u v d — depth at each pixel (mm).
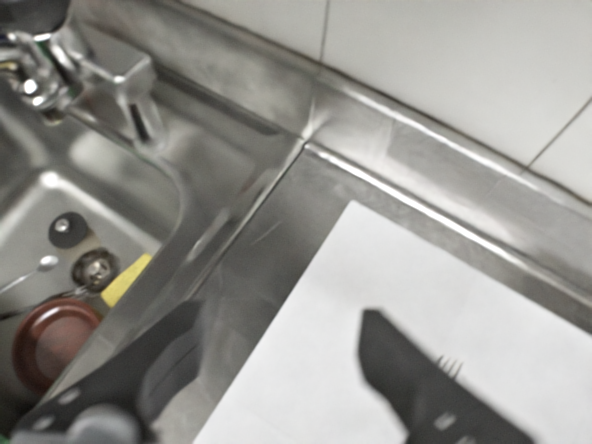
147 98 403
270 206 436
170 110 493
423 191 423
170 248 420
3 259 662
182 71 500
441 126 356
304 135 466
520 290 405
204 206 441
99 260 686
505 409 357
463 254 420
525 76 278
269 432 345
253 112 485
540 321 392
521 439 115
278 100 441
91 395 123
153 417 144
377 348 163
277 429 347
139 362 140
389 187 445
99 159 569
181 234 427
